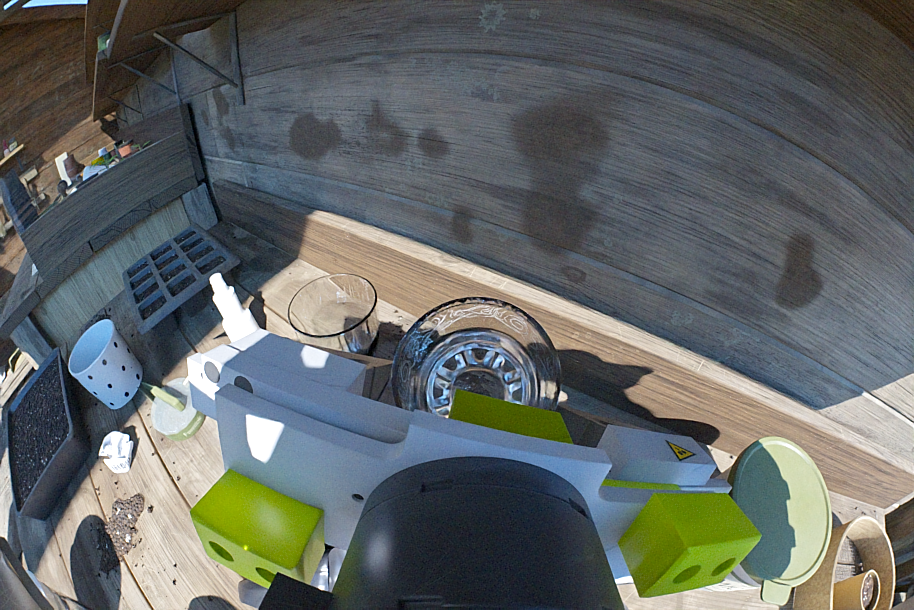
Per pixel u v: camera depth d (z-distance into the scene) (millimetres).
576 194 236
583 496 64
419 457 61
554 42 170
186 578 133
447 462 60
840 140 103
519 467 59
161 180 438
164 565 131
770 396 214
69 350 248
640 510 66
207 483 204
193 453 220
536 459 62
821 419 192
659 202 206
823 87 92
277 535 53
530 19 165
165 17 144
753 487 153
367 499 63
